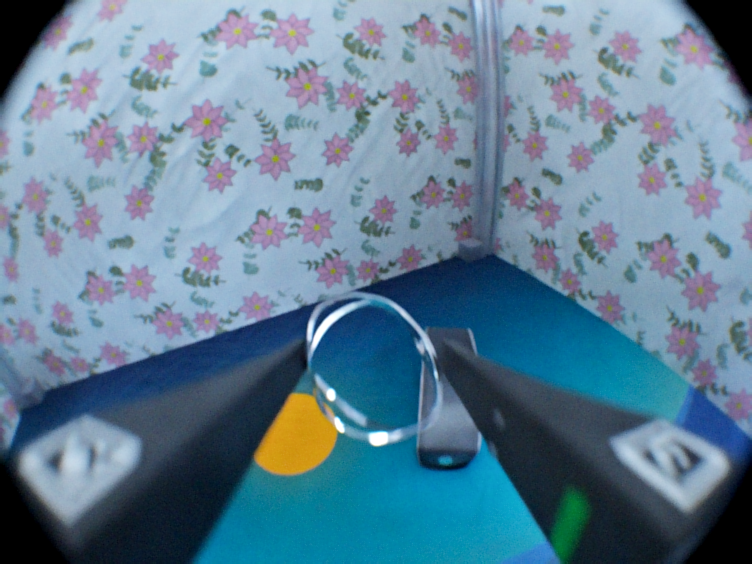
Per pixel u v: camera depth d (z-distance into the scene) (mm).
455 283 502
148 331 356
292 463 241
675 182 206
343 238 452
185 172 294
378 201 449
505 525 168
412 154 434
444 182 489
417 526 182
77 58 132
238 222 361
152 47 189
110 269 287
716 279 176
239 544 160
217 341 405
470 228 574
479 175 503
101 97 184
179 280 352
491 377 65
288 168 360
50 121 150
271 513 193
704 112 128
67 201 213
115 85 188
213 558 142
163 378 333
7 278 174
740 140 95
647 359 283
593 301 386
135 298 325
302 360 105
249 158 328
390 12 295
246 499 202
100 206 247
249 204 357
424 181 469
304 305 476
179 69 224
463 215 548
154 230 304
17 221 166
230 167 321
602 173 308
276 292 440
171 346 387
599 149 297
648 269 279
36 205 182
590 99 274
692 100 136
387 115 383
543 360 327
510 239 532
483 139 464
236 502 198
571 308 408
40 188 178
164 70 215
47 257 218
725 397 156
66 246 234
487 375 67
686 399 204
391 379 333
